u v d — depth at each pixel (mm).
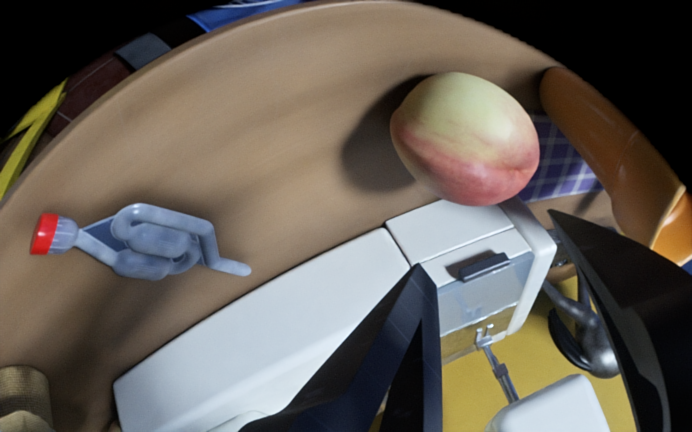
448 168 144
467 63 122
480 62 119
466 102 116
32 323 206
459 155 137
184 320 299
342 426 77
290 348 278
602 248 52
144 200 169
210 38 83
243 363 288
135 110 109
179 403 301
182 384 302
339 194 227
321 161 193
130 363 320
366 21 88
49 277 181
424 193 248
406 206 259
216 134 147
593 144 122
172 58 87
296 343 277
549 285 340
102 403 361
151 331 292
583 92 91
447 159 141
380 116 166
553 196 277
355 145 186
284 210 225
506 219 242
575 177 245
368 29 95
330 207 237
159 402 307
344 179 214
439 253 255
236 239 235
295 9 74
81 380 304
